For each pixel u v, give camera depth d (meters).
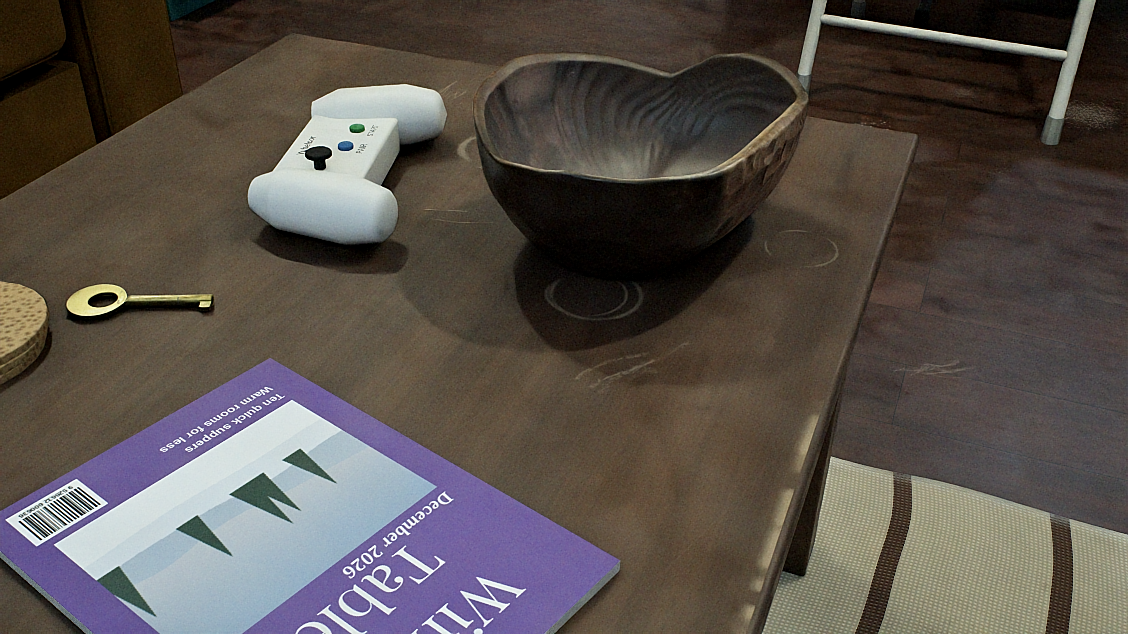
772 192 0.804
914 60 2.270
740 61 0.764
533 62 0.741
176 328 0.654
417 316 0.667
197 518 0.517
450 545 0.504
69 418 0.585
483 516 0.520
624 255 0.660
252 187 0.731
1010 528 1.158
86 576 0.487
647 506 0.535
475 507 0.525
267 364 0.616
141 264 0.713
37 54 1.347
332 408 0.585
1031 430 1.301
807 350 0.643
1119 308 1.518
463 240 0.742
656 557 0.508
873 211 0.782
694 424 0.586
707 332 0.657
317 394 0.594
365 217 0.704
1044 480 1.230
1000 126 2.007
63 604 0.474
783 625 1.053
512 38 2.347
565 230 0.646
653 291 0.693
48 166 1.426
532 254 0.728
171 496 0.529
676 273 0.711
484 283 0.698
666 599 0.487
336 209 0.705
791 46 2.327
